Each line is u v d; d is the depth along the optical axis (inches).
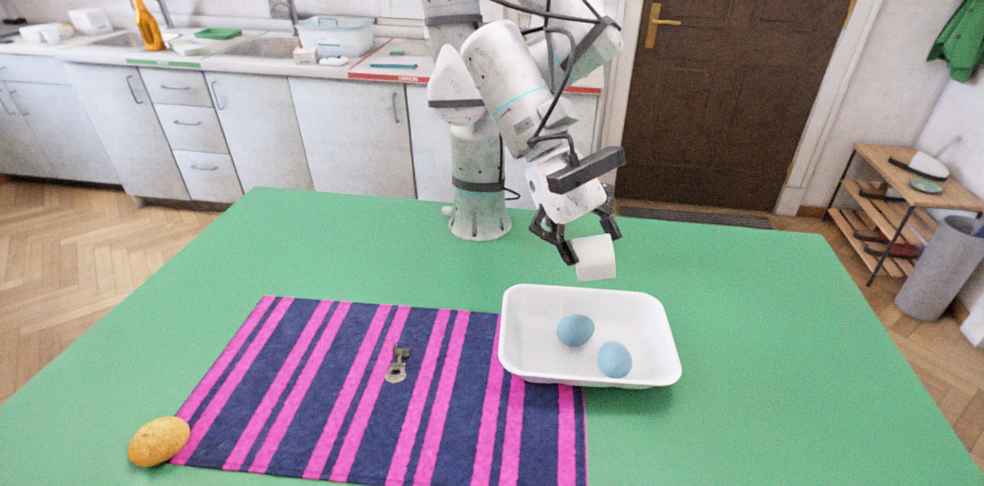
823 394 33.19
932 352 82.62
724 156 112.33
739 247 46.93
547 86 31.99
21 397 31.87
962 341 84.81
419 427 30.42
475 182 43.99
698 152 112.48
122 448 29.12
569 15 29.79
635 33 99.52
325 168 100.18
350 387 32.76
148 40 93.33
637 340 36.68
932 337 85.46
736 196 117.30
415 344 35.97
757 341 37.04
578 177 26.76
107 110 99.67
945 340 84.93
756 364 35.21
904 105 100.68
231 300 39.68
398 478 27.76
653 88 105.86
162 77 93.72
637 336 36.99
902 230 92.75
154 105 97.46
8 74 104.58
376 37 106.50
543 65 31.13
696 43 99.61
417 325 37.54
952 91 95.70
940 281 84.16
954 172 93.26
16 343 80.67
